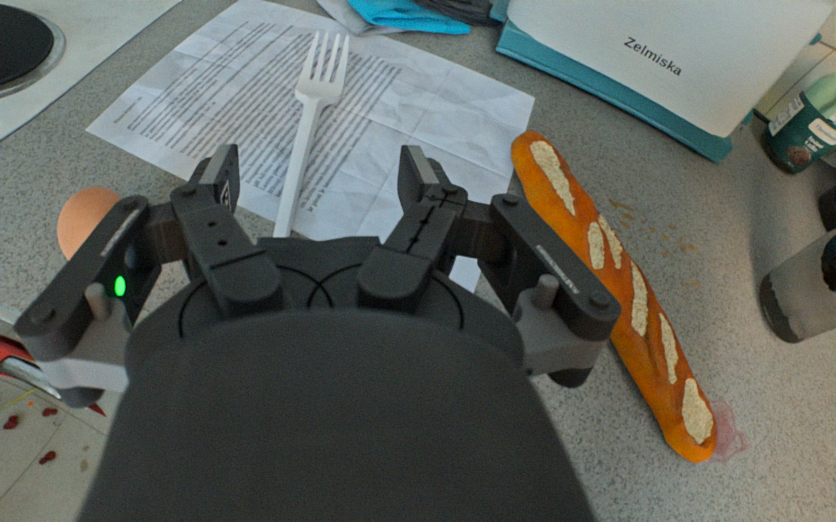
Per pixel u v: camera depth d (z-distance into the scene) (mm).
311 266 97
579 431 219
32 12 308
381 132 296
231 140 264
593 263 252
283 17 347
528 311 104
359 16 350
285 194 242
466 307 93
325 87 301
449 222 109
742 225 355
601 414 227
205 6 339
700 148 379
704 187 365
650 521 197
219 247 88
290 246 102
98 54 304
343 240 109
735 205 368
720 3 258
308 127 267
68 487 754
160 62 288
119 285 92
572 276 106
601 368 242
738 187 387
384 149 289
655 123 377
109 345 74
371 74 327
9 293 176
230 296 73
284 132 277
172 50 298
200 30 318
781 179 436
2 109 252
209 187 124
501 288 131
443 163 294
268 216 243
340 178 268
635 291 246
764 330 293
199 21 325
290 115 286
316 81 302
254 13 343
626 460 215
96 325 78
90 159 231
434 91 332
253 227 237
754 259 335
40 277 185
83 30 316
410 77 335
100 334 76
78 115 245
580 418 224
